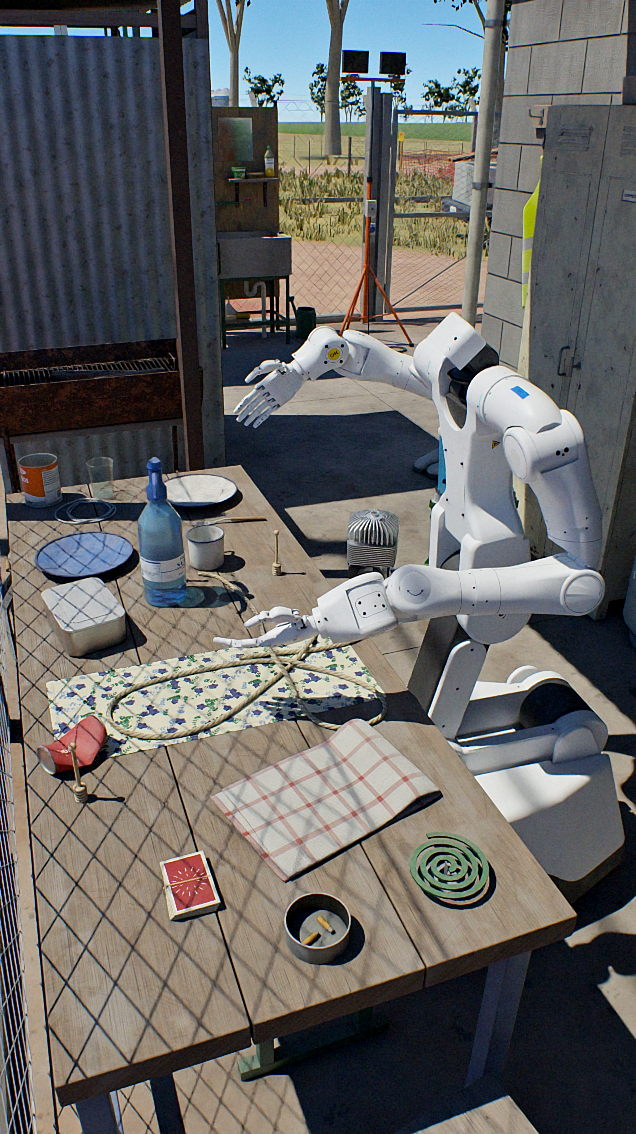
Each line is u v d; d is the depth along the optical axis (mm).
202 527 1923
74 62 3238
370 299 7599
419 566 1350
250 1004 962
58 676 1532
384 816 1220
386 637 3006
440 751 1359
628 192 2553
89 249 3589
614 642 2987
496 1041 1232
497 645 2966
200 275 3800
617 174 2585
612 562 3000
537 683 2008
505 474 1551
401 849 1175
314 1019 977
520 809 1748
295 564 1925
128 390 3113
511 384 1352
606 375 2800
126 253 3646
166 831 1200
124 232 3603
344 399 5543
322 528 3798
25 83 3216
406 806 1227
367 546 3117
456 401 1520
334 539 3700
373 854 1166
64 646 1594
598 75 3137
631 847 2135
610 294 2714
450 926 1060
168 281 3763
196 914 1071
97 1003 959
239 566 1914
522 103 3617
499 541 1565
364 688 1508
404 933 1051
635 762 2424
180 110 2573
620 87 3038
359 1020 1636
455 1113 1120
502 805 1756
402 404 5459
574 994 1766
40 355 3434
